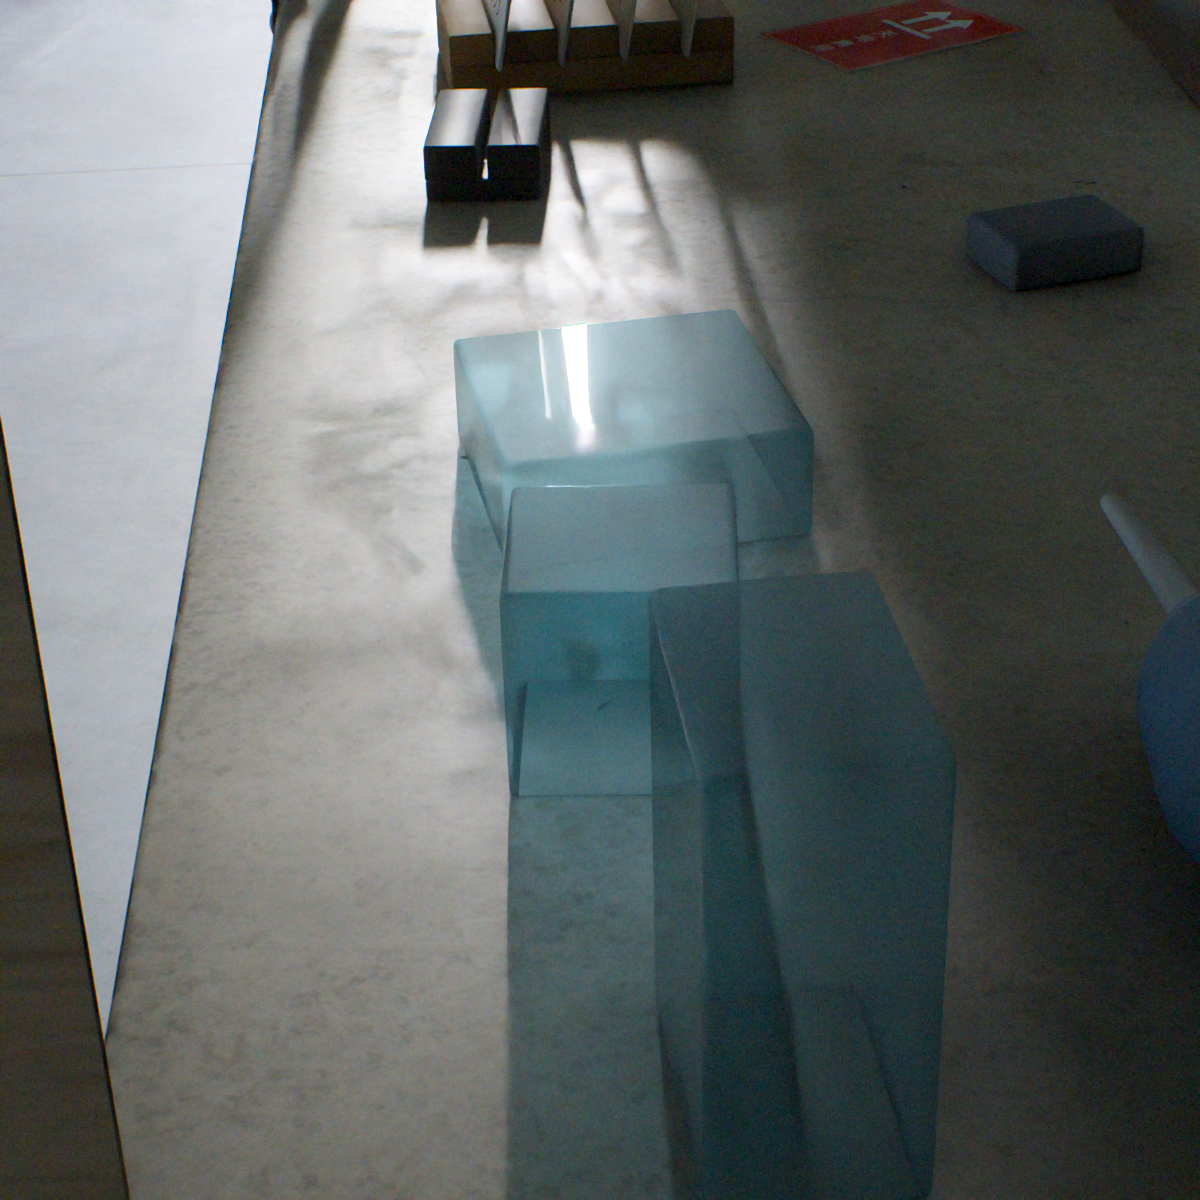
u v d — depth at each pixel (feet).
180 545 8.239
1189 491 2.057
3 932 0.758
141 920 1.581
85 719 7.300
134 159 11.629
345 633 1.893
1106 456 2.119
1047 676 1.808
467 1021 1.484
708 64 3.025
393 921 1.573
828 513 2.042
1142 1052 1.441
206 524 2.057
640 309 2.429
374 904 1.589
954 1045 1.452
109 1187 0.813
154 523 8.383
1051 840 1.629
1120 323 2.365
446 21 3.017
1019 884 1.588
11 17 13.764
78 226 10.877
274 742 1.761
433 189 2.700
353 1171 1.373
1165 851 1.614
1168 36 3.300
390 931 1.564
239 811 1.686
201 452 8.853
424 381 2.295
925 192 2.690
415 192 2.736
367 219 2.668
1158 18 3.342
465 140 2.687
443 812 1.678
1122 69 3.044
